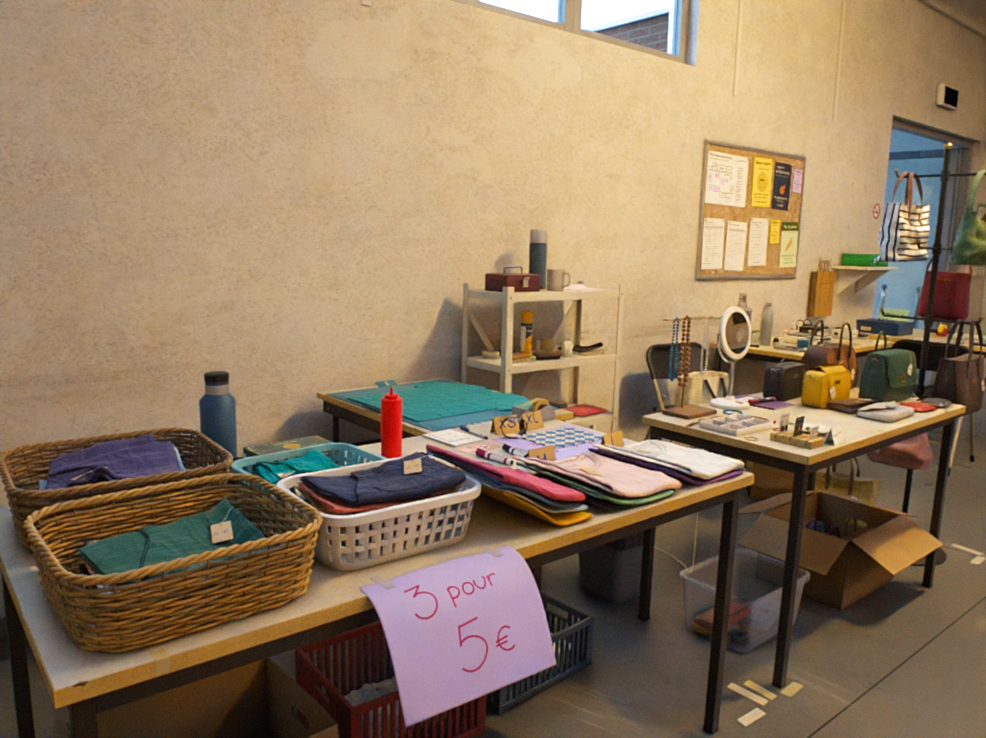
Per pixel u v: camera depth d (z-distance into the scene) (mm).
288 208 2828
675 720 2114
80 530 1271
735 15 4352
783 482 3876
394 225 3127
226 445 1776
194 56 2536
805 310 5338
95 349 2478
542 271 3442
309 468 1687
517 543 1463
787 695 2241
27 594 1199
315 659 2381
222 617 1115
